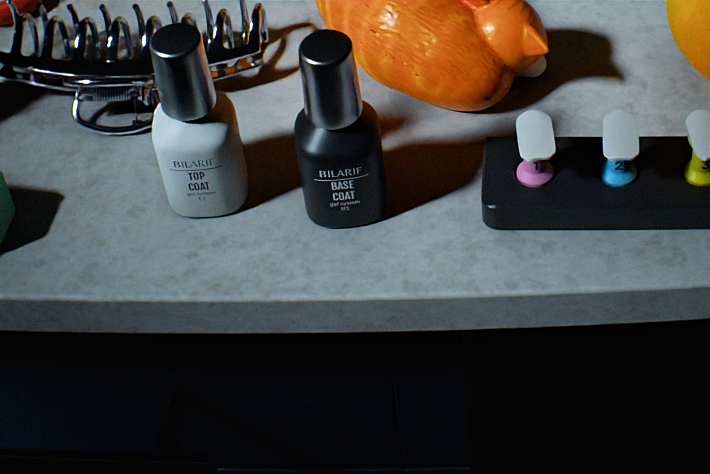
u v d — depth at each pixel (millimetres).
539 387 1384
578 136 575
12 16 634
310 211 542
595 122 580
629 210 530
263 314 526
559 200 533
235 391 596
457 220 545
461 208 550
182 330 533
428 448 622
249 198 557
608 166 540
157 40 512
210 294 522
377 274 527
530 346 1422
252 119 589
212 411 606
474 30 573
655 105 586
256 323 529
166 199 558
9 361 586
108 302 523
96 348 578
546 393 1379
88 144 582
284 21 634
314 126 523
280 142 579
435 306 523
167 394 590
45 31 594
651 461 796
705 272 521
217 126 529
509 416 1360
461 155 570
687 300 522
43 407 607
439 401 599
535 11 583
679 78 597
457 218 546
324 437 617
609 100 589
